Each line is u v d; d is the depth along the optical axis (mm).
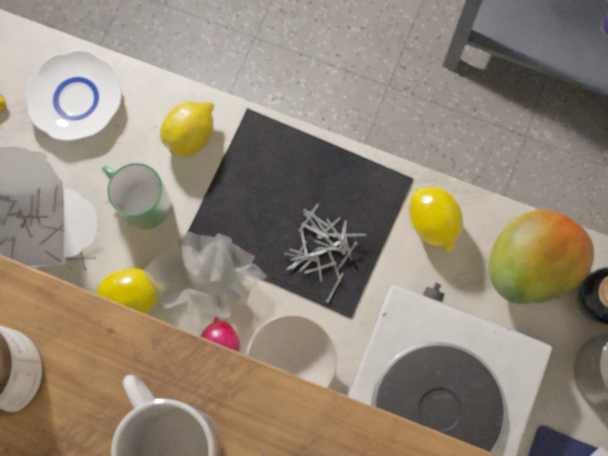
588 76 2115
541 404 1225
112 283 1200
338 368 1238
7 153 1124
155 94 1339
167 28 2348
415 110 2287
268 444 748
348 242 1279
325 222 1286
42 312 777
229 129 1325
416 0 2364
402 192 1297
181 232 1287
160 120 1329
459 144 2264
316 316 1256
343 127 2277
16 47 1360
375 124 2279
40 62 1353
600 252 1276
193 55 2328
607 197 2228
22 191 1231
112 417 754
